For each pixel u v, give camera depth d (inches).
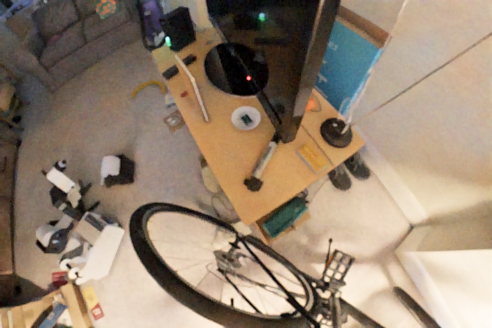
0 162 36.69
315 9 8.38
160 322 29.14
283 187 23.07
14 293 25.48
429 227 30.87
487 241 15.27
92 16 57.46
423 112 24.35
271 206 22.14
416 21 17.65
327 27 9.46
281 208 24.90
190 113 28.13
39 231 29.20
